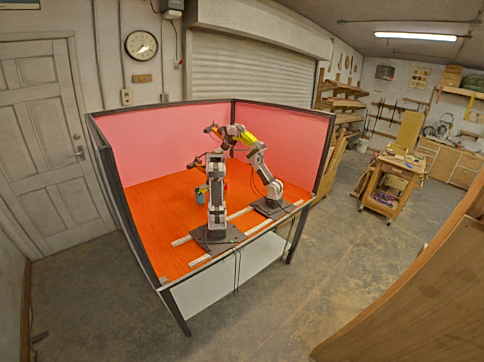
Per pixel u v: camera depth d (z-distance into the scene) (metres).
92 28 1.060
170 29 1.440
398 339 0.481
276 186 1.043
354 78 4.328
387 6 1.496
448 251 0.338
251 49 2.075
